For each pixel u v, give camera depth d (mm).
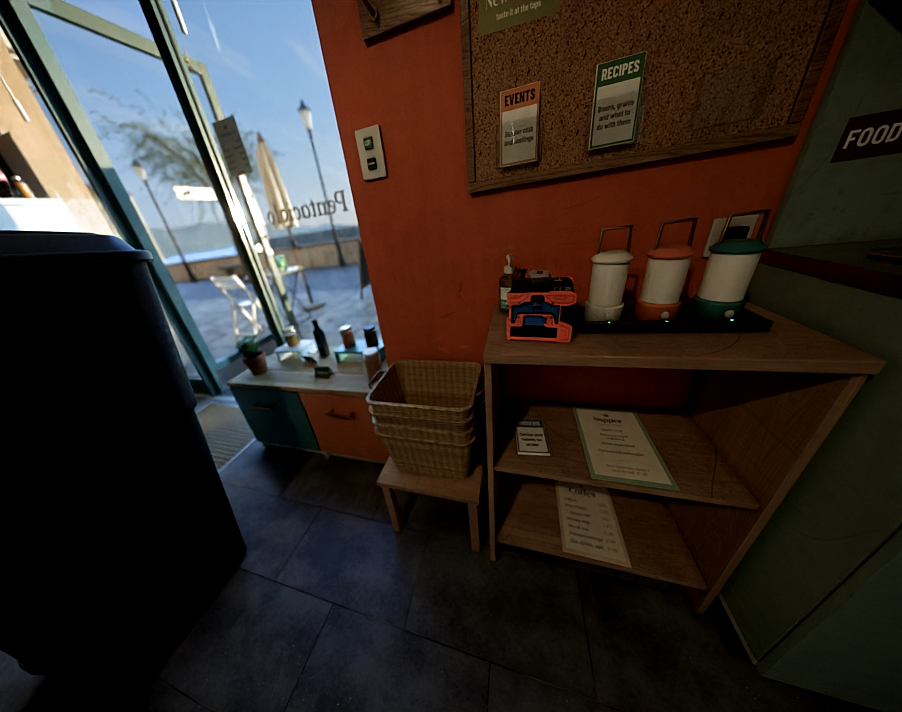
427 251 906
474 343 1009
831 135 544
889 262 469
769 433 591
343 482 1402
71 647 670
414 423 860
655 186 671
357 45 717
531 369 989
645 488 677
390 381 1040
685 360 501
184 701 793
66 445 643
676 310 593
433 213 848
